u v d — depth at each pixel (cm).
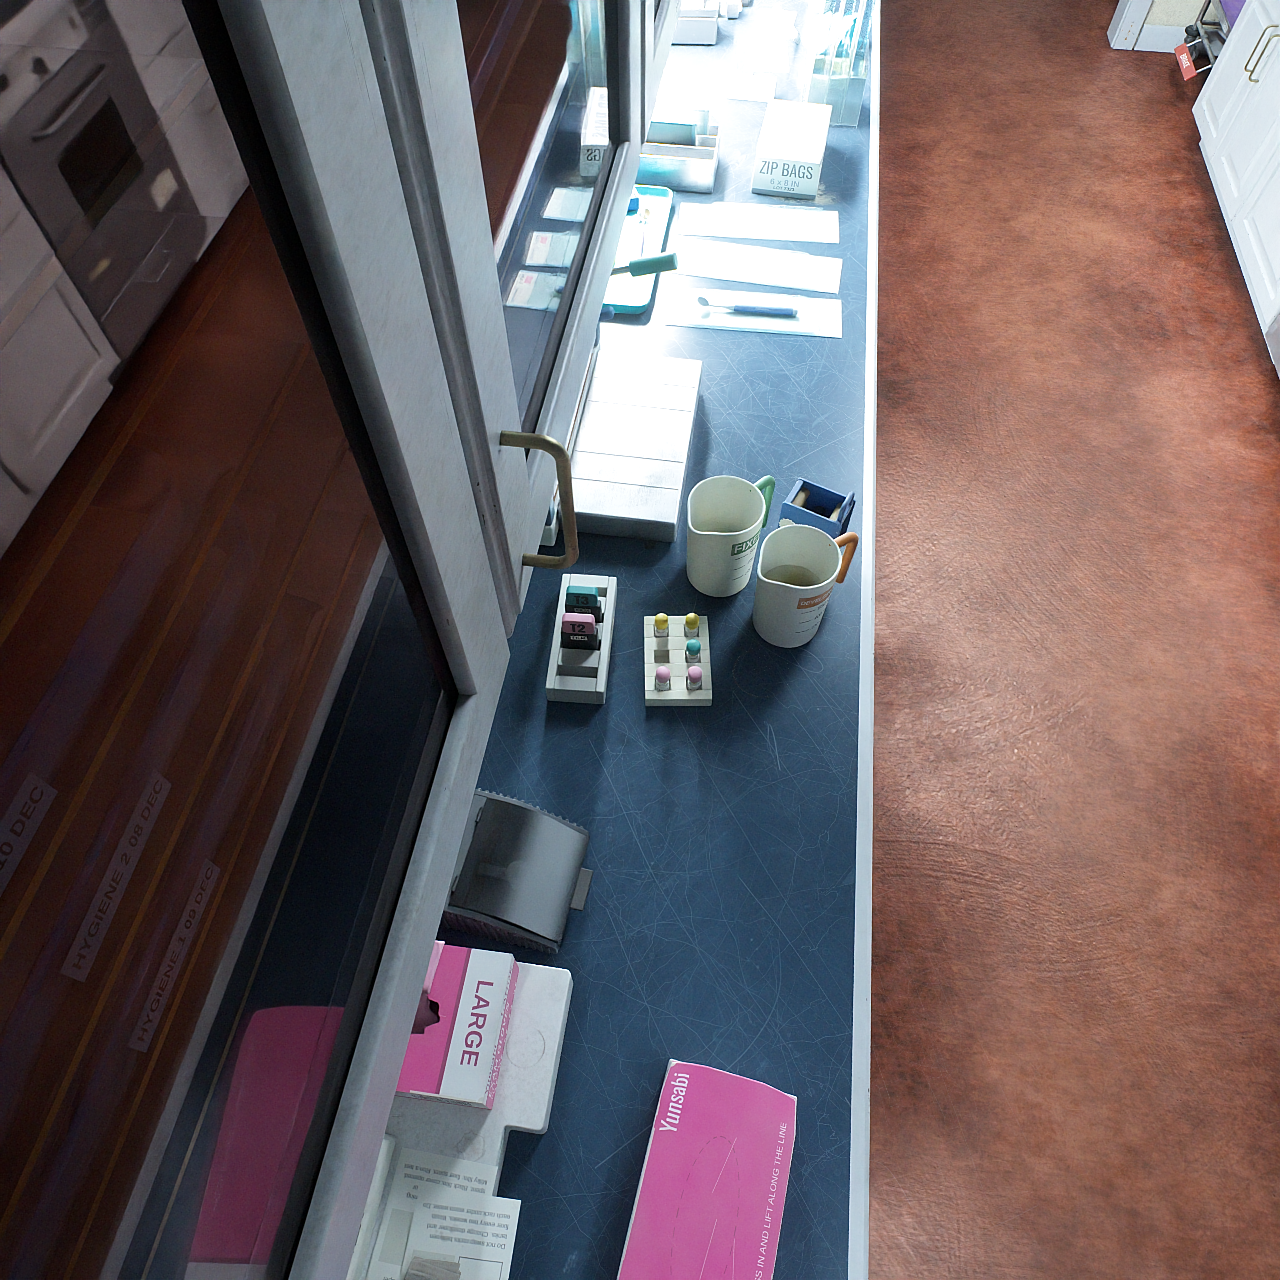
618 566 120.8
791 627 109.5
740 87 183.0
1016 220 307.3
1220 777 197.3
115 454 25.0
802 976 92.6
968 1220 153.6
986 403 259.7
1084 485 242.9
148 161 28.7
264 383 33.2
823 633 115.1
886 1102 163.2
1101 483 243.3
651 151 166.1
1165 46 368.1
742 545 108.9
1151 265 294.1
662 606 117.3
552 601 117.7
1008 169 323.9
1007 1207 154.6
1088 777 197.3
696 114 165.1
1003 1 393.6
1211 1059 167.0
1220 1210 154.4
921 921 180.6
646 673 109.8
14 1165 24.2
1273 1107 162.8
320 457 38.0
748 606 117.3
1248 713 205.8
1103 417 256.7
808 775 104.6
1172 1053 167.6
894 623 218.9
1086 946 178.0
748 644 114.2
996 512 237.8
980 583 225.4
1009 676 211.0
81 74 25.5
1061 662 213.0
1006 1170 157.5
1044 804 193.9
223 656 32.8
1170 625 218.7
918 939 178.7
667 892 97.2
